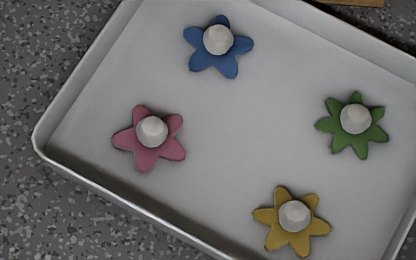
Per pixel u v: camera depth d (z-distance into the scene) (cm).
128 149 65.9
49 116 64.6
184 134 66.9
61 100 65.2
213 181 65.8
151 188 65.3
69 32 69.5
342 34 69.0
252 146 66.9
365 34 68.2
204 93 68.1
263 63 69.3
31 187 65.0
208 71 68.8
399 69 68.8
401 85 69.3
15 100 67.2
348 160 67.1
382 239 65.0
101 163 65.7
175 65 68.8
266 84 68.7
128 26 69.2
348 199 66.0
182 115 67.4
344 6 71.9
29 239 63.7
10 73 68.0
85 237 64.0
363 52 69.2
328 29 69.2
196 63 68.4
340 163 66.9
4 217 64.2
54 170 64.8
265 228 64.8
